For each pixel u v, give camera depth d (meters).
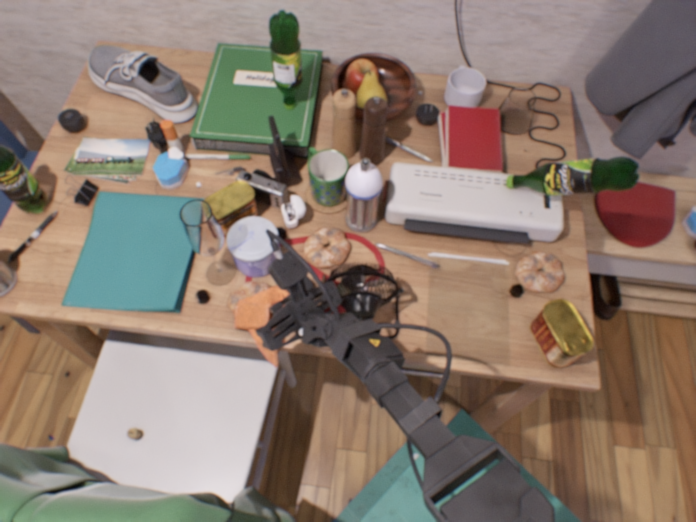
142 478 1.140
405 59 1.330
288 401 1.670
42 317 1.017
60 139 1.219
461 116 1.198
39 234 1.097
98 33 1.388
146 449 1.168
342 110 1.066
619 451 1.607
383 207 1.136
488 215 1.050
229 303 1.005
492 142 1.161
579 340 0.911
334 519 1.502
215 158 1.189
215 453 1.165
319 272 1.059
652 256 1.415
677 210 1.486
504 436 1.625
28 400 1.667
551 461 1.592
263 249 0.995
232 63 1.278
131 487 0.889
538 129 1.244
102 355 1.269
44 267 1.061
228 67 1.271
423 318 1.014
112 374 1.247
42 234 1.097
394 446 1.608
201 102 1.216
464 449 0.587
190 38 1.362
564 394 1.688
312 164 1.087
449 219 1.061
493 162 1.134
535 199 1.068
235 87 1.240
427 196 1.070
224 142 1.180
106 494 0.799
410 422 0.629
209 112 1.202
